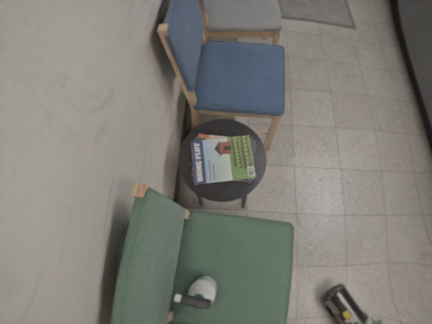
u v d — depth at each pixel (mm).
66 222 469
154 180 1051
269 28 1380
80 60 481
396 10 2041
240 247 958
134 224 582
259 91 1209
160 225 686
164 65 1115
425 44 1693
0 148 304
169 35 814
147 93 914
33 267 366
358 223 1447
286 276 925
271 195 1521
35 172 375
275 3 1446
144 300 601
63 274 445
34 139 368
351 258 1377
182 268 946
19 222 338
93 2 488
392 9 2087
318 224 1454
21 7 337
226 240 967
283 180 1552
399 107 1725
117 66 659
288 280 926
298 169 1575
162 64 1083
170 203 763
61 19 399
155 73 994
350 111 1714
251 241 963
